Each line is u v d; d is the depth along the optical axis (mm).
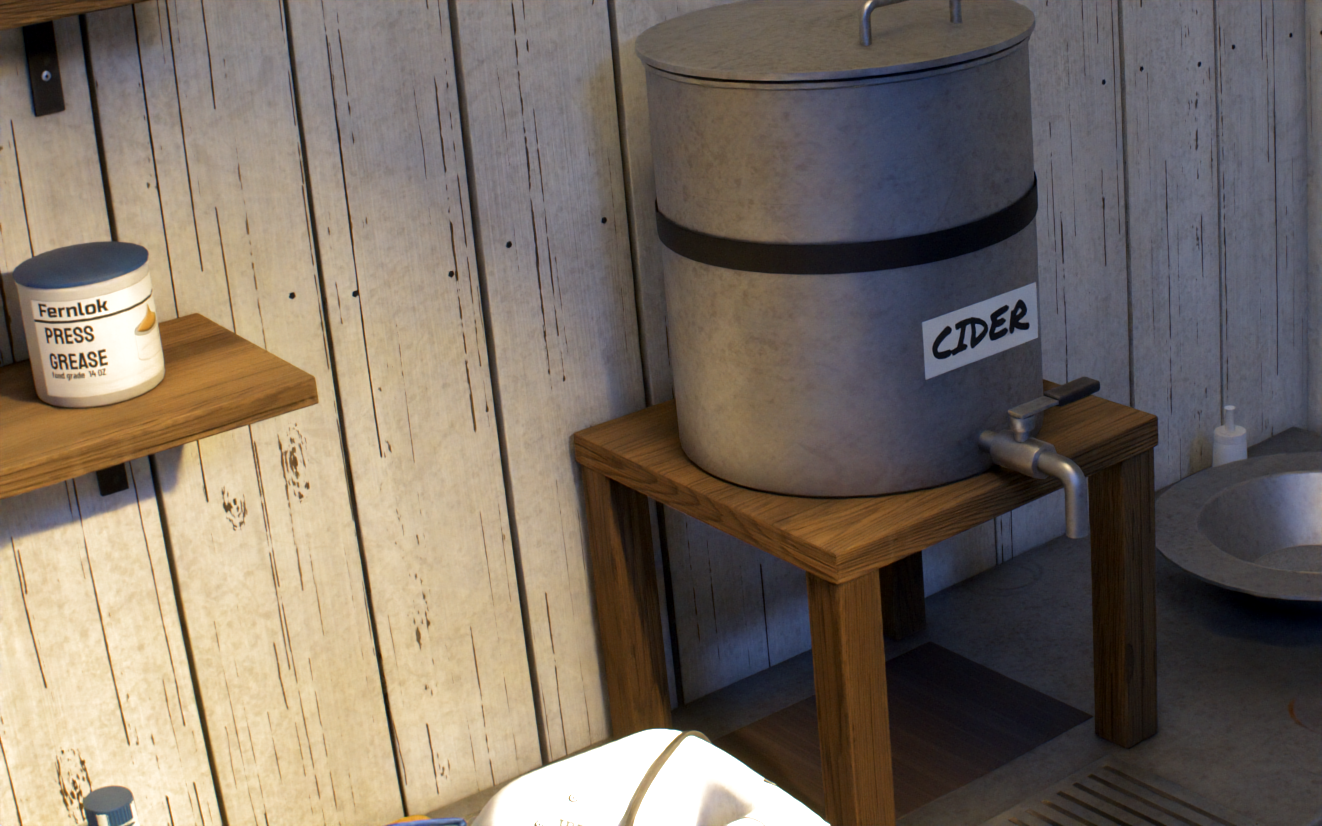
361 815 1909
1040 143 2349
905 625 2246
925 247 1757
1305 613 2227
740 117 1738
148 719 1756
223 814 1823
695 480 1863
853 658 1739
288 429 1806
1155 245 2496
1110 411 1953
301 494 1823
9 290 1625
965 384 1806
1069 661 2174
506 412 1949
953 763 1994
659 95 1808
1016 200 1824
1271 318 2661
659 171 1844
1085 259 2425
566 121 1943
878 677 1761
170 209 1705
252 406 1538
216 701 1795
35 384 1548
